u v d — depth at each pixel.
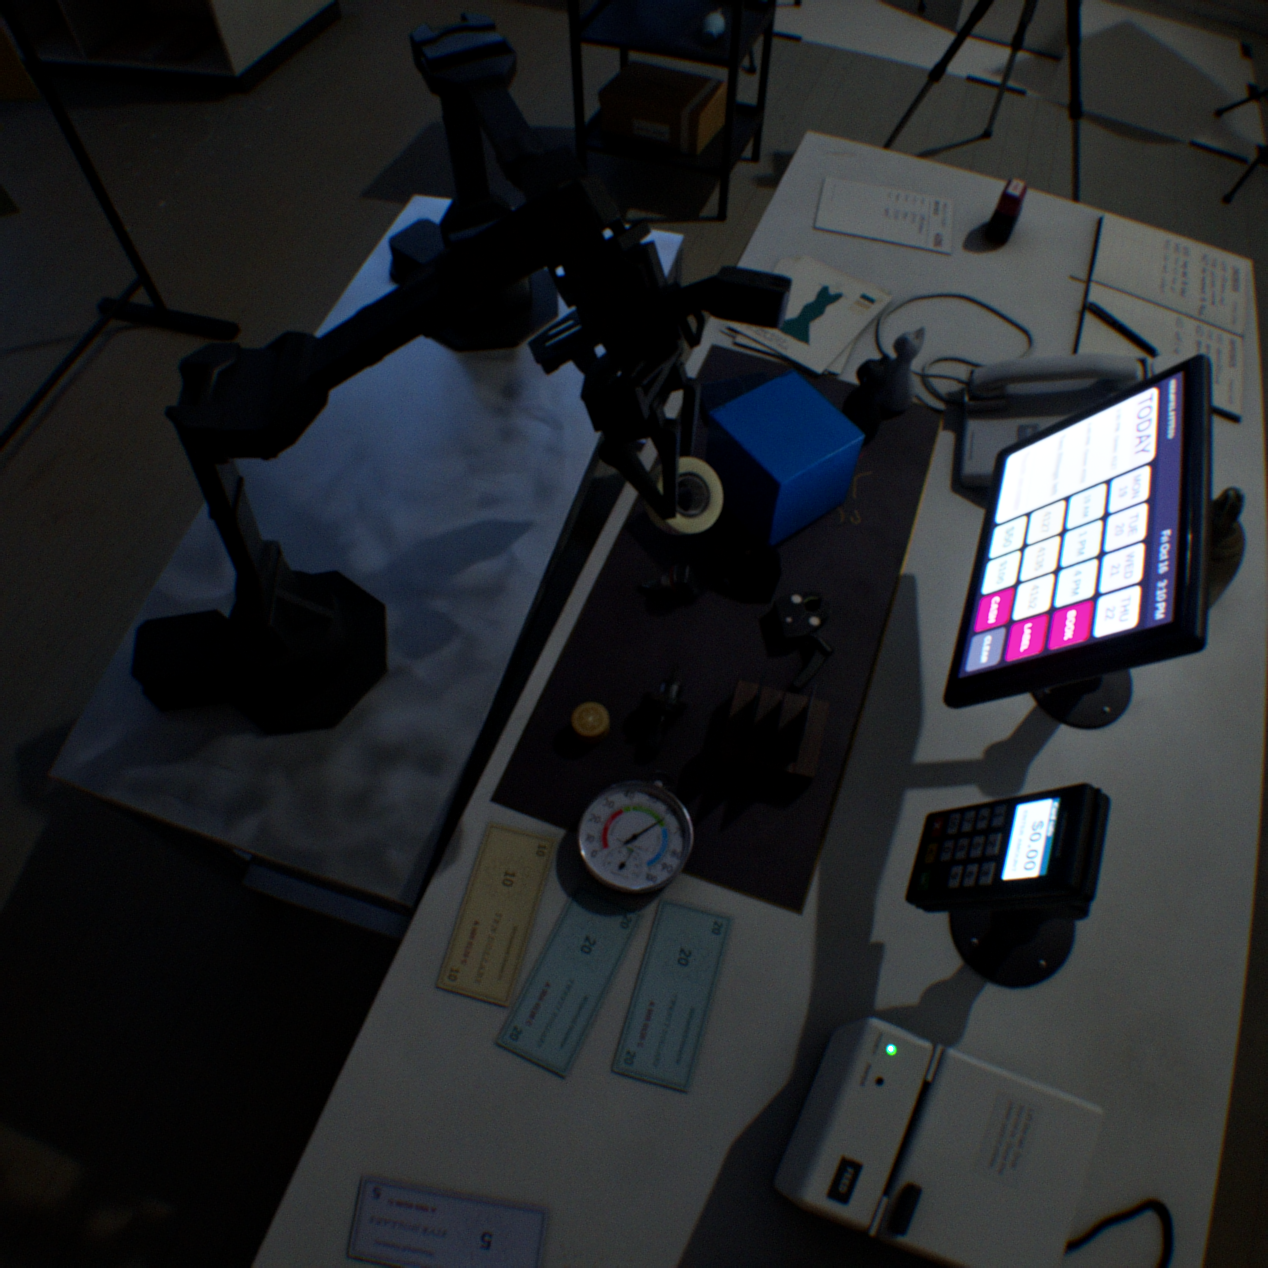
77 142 1.726
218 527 0.773
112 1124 1.310
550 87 2.776
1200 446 0.637
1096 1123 0.577
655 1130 0.694
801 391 0.928
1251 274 1.234
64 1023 1.386
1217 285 1.193
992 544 0.799
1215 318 1.163
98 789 0.941
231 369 0.660
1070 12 1.887
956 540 0.978
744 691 0.853
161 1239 1.227
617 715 0.875
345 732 0.980
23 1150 1.278
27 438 2.035
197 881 1.519
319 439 1.186
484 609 1.057
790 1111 0.701
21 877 1.509
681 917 0.780
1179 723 0.870
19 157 2.693
